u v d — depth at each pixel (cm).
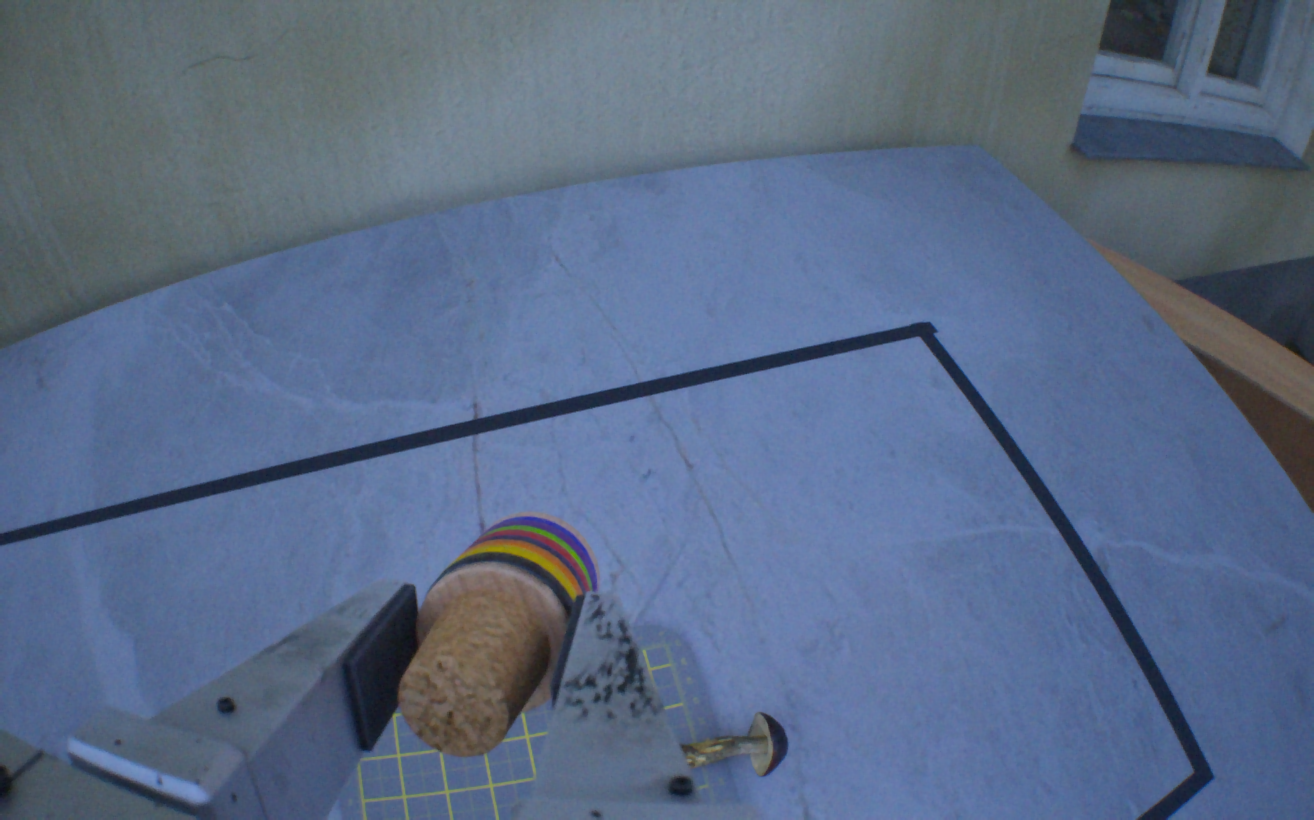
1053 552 44.7
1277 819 28.1
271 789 7.2
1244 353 85.7
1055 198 108.4
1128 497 47.7
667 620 42.2
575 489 48.6
